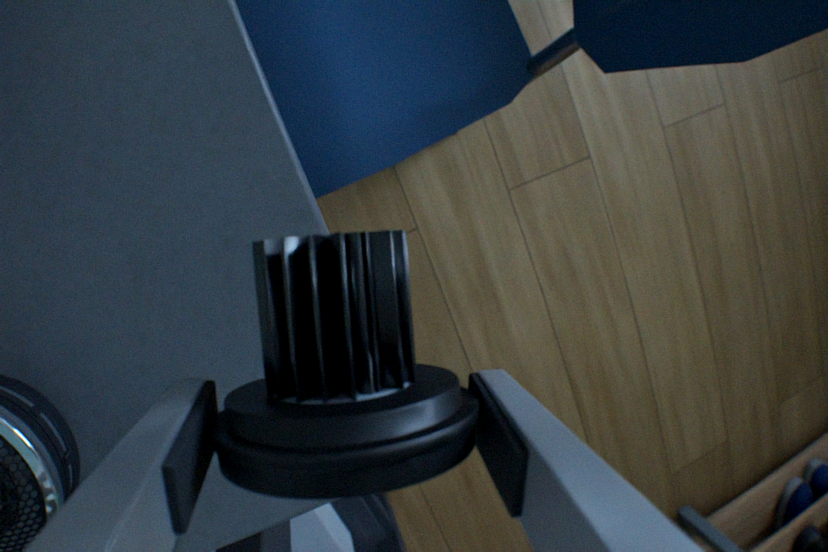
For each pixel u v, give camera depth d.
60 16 0.164
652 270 1.087
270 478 0.080
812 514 1.079
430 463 0.084
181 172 0.185
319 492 0.078
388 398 0.090
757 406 1.237
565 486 0.068
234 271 0.196
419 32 0.467
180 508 0.075
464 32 0.472
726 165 1.082
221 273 0.195
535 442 0.081
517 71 0.472
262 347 0.095
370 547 0.900
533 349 1.060
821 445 1.253
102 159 0.177
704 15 0.286
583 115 0.990
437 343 1.013
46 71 0.167
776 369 1.229
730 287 1.144
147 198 0.184
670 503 1.231
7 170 0.170
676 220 1.078
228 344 0.200
